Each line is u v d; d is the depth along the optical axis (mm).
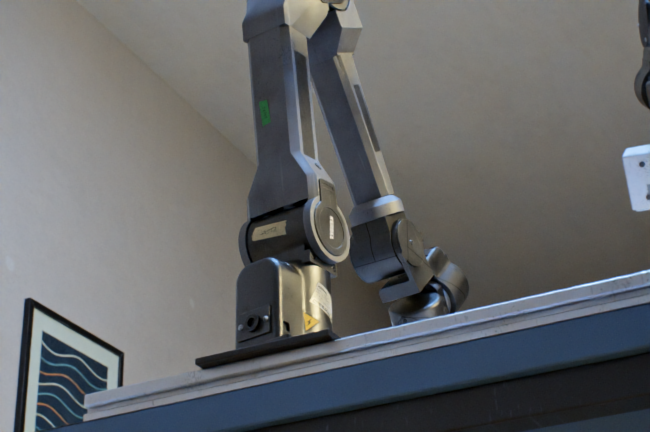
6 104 3310
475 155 4543
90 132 3638
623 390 961
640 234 5103
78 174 3535
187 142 4141
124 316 3582
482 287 5491
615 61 4067
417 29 3894
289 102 1245
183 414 1117
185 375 1148
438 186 4728
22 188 3291
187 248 3986
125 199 3725
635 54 4037
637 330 964
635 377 961
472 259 5256
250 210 1234
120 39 3898
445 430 1013
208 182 4209
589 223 5011
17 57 3401
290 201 1209
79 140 3578
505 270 5353
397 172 4632
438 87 4167
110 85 3793
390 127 4369
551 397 984
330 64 1358
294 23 1284
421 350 1040
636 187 1425
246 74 4075
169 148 4026
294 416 1068
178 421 1116
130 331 3592
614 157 4580
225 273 4173
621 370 968
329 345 1093
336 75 1357
